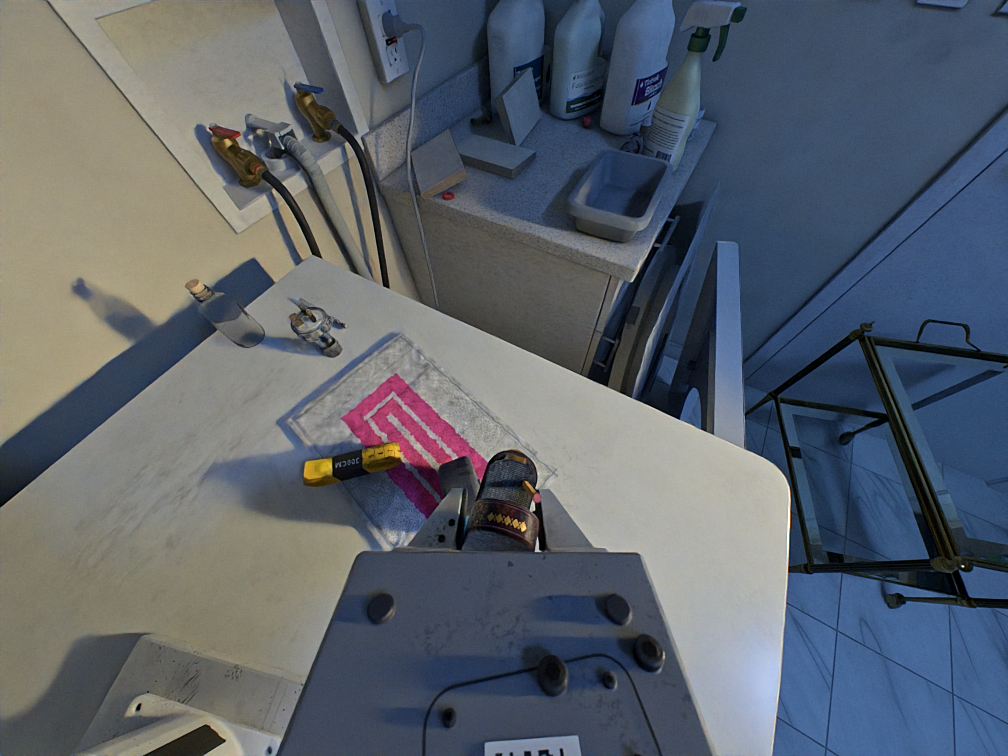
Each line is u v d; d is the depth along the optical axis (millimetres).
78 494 362
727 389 649
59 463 381
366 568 86
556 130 858
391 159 763
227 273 588
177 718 241
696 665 273
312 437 382
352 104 647
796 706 953
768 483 344
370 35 613
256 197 580
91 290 452
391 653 70
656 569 309
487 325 1022
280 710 254
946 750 894
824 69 704
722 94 815
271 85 600
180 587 314
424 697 64
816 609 1066
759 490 341
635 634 74
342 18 574
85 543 336
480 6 817
